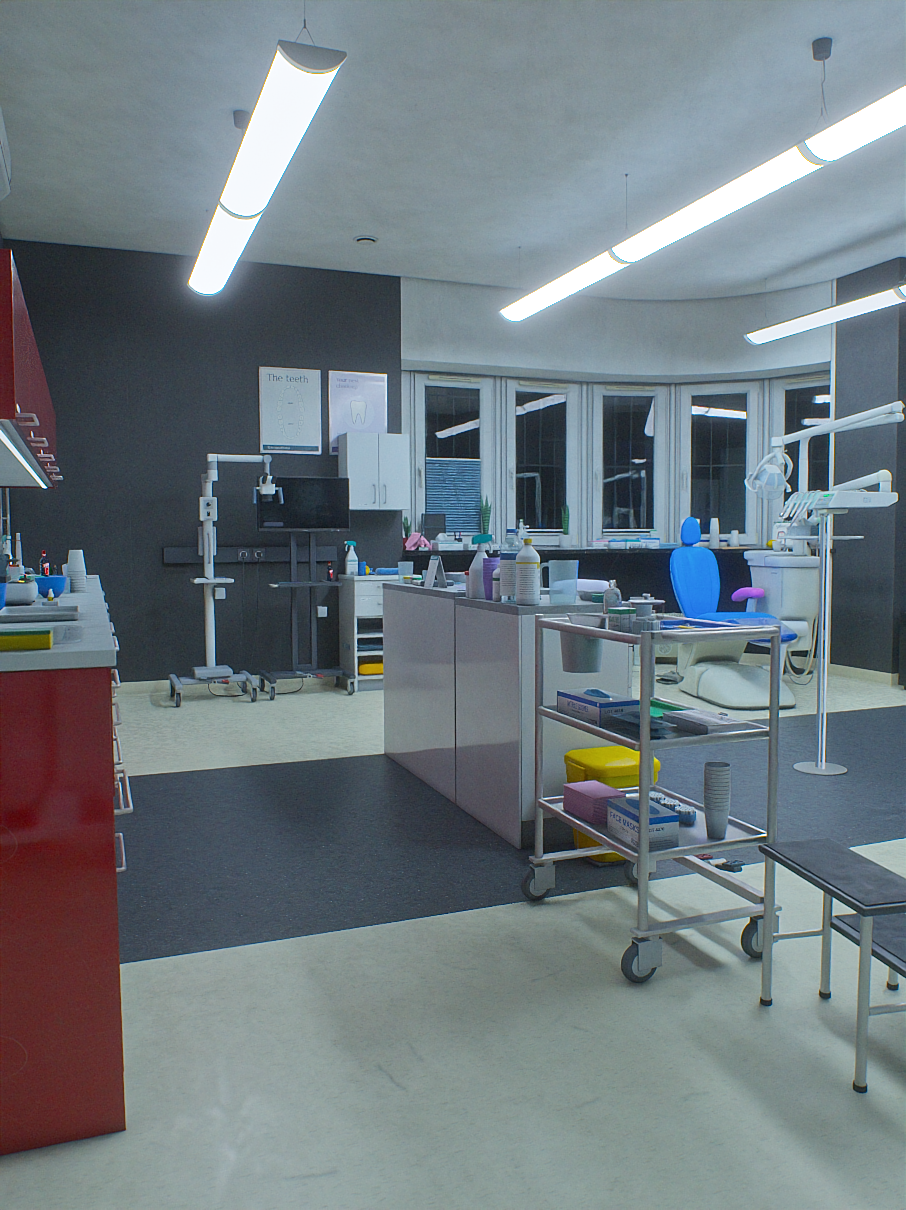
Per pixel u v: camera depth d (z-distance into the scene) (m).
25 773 1.605
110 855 1.664
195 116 4.406
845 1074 1.870
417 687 4.267
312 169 5.062
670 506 8.391
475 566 3.643
